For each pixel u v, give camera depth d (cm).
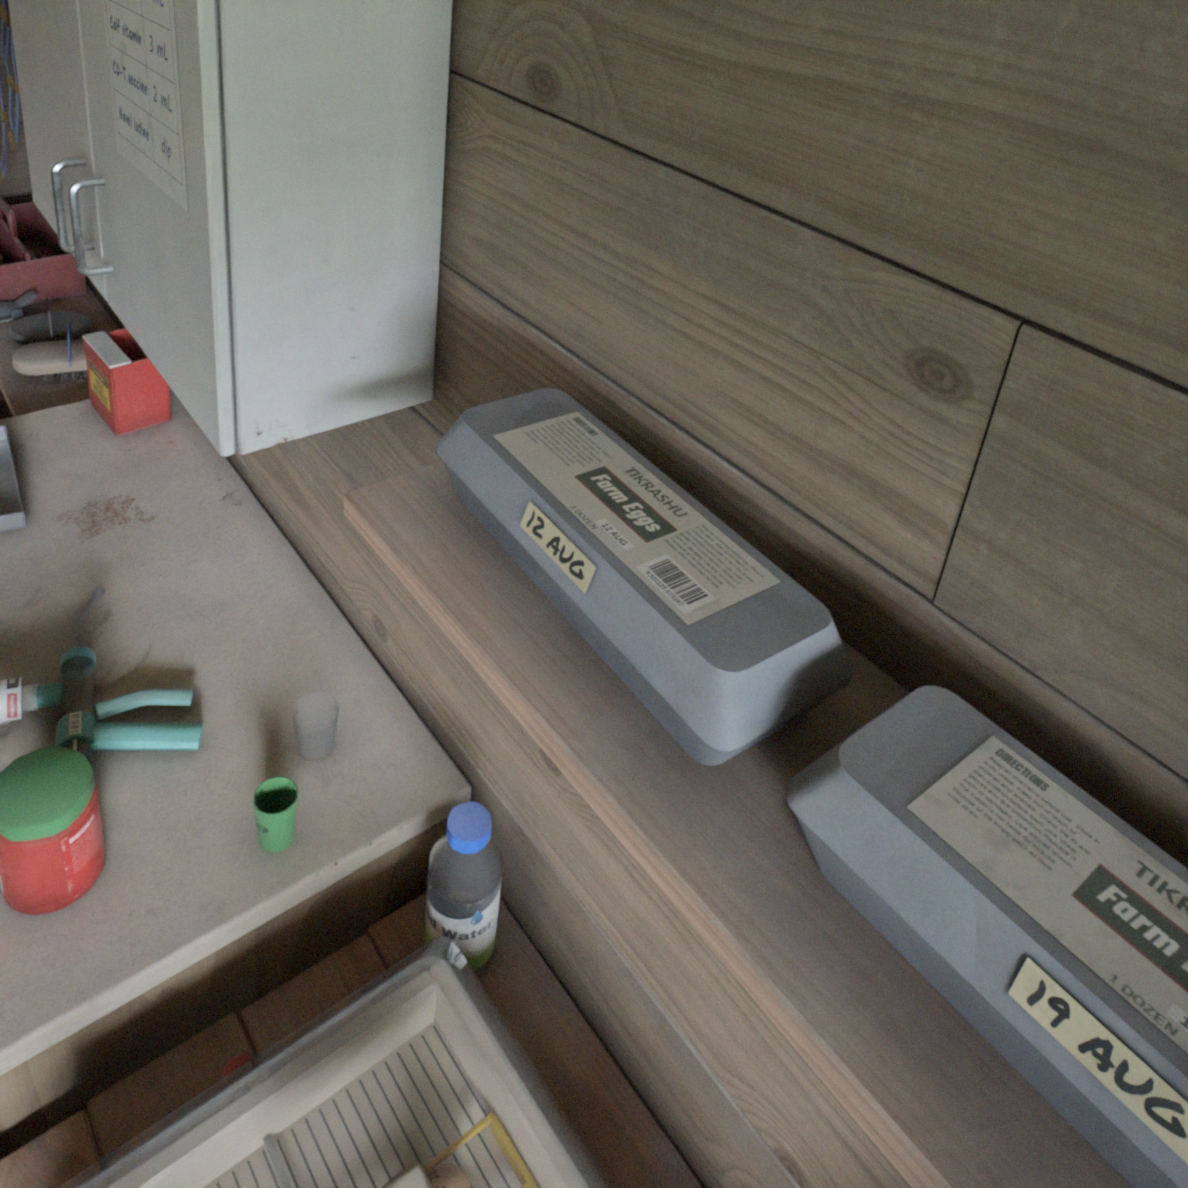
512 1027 97.4
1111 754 50.5
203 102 75.6
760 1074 78.5
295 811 100.4
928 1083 40.3
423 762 112.1
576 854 95.2
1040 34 46.9
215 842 101.3
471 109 86.4
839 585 62.8
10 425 162.9
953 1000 42.9
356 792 107.9
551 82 76.8
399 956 102.5
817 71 57.2
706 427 70.0
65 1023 86.0
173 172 84.3
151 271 95.6
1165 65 42.9
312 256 86.1
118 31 89.7
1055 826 43.7
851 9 54.7
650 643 53.6
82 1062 90.1
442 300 96.3
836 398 60.4
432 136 88.9
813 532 63.7
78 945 91.1
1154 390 45.5
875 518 59.7
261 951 99.6
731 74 62.3
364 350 93.3
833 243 58.6
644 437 75.6
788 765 53.8
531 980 101.6
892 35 53.0
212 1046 93.5
